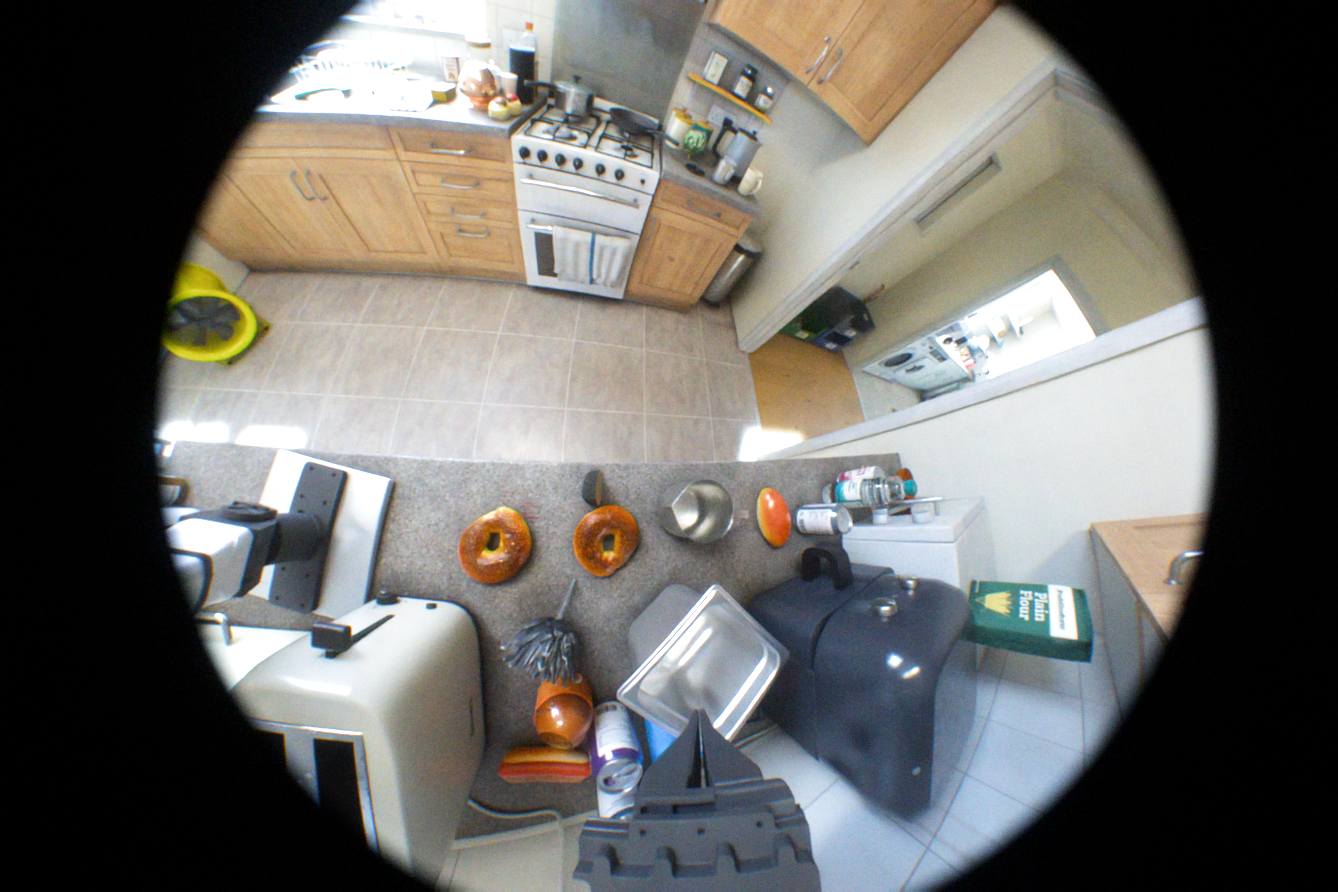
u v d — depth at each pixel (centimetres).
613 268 117.1
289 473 16.7
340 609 16.0
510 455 106.2
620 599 33.2
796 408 197.8
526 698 23.1
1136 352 21.1
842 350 267.5
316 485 18.0
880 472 53.3
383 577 20.6
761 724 33.5
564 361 130.8
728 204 92.9
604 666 28.8
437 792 8.2
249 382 50.2
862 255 100.5
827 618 27.9
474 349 110.9
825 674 22.7
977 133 41.3
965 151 47.3
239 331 44.8
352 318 82.6
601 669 28.5
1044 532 37.6
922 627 19.7
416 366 95.2
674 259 126.7
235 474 12.8
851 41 42.3
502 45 47.2
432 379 97.8
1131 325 21.4
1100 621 21.4
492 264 108.6
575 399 127.6
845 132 89.4
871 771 14.0
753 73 65.8
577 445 121.3
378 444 79.2
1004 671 27.4
